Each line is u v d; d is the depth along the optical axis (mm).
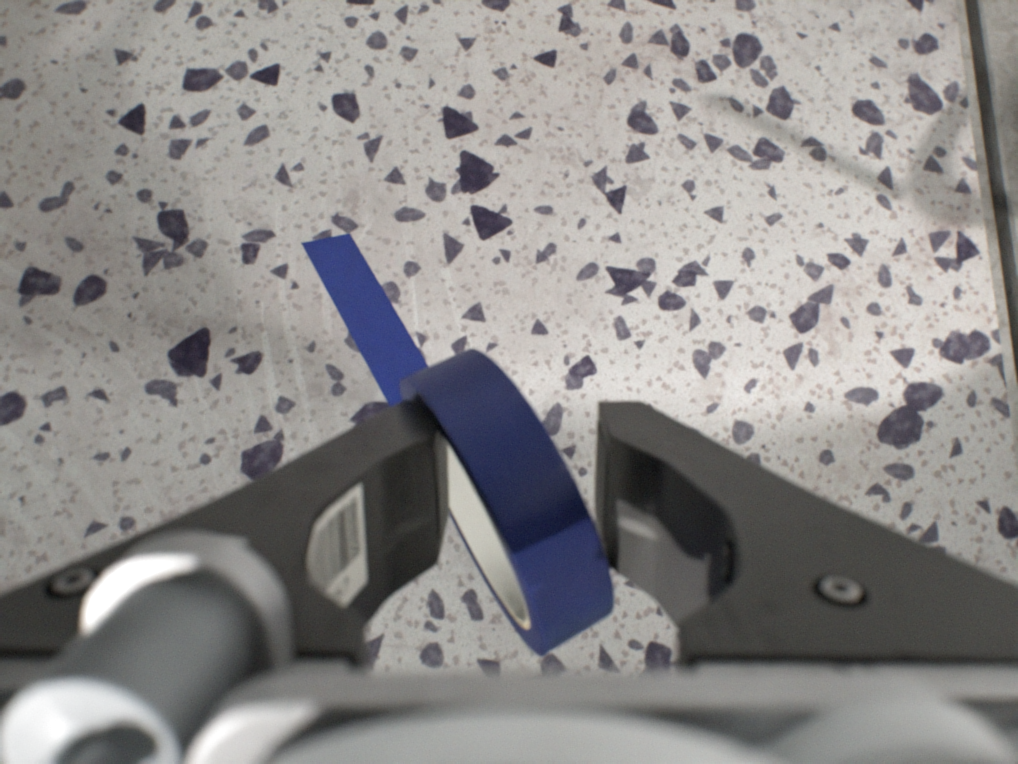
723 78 368
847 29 380
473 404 120
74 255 326
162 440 309
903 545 81
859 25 381
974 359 340
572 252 341
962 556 318
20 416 308
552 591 115
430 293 332
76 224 330
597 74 364
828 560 78
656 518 110
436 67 360
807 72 372
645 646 302
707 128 361
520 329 331
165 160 339
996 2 392
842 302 343
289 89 352
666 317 336
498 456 114
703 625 66
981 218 358
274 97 350
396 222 339
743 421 327
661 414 128
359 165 345
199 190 337
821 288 344
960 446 330
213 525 86
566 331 332
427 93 356
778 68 371
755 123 363
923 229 355
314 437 314
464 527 164
